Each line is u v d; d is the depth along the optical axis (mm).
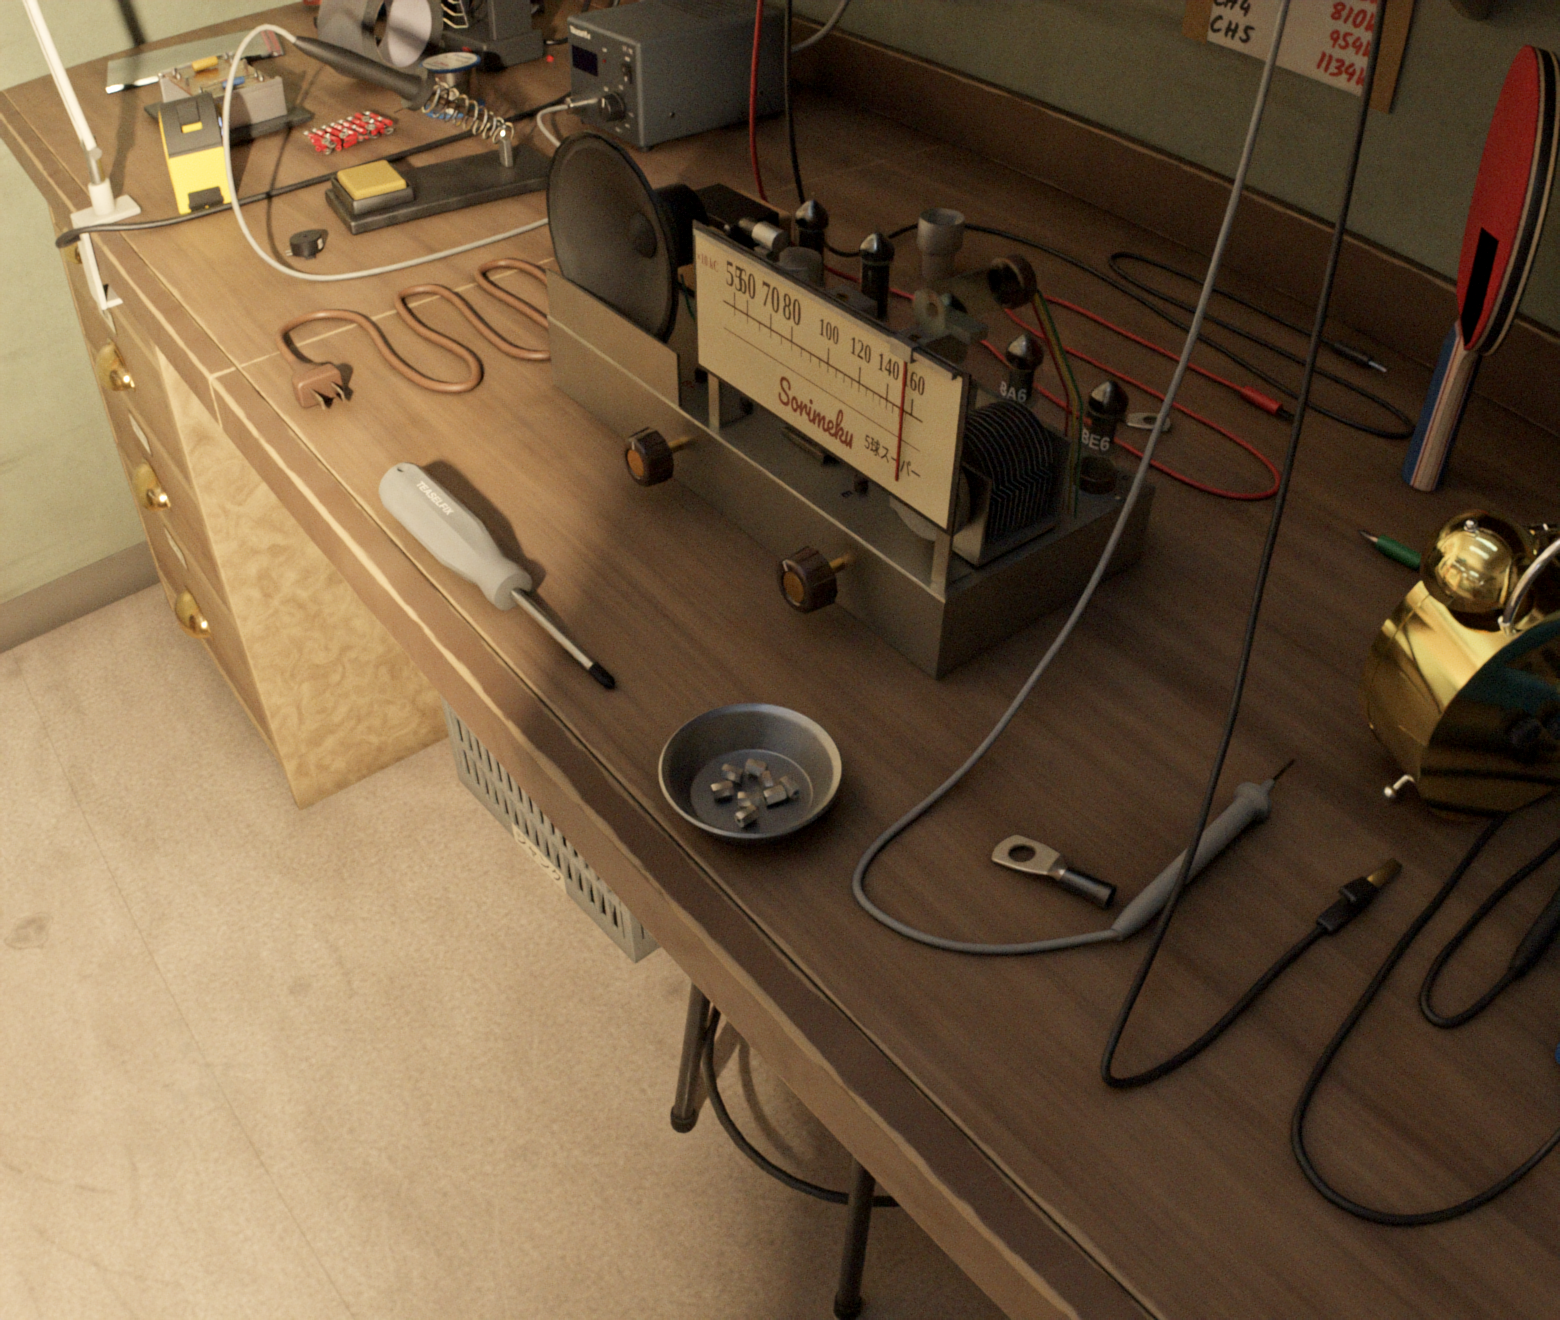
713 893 497
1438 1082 435
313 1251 1121
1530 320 752
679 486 693
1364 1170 411
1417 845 518
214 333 820
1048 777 545
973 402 675
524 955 1380
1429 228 792
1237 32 834
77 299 1436
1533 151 532
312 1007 1319
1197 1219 400
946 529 542
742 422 656
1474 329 608
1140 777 545
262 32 1345
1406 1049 446
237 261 902
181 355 821
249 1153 1190
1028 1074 442
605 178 657
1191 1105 432
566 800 540
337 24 1128
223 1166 1178
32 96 1250
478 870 1463
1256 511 689
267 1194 1160
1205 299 514
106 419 1646
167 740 1597
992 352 801
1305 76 812
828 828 523
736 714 546
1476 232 645
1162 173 923
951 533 541
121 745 1587
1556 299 741
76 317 1543
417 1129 1222
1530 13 667
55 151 1106
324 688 1447
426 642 610
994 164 1044
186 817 1504
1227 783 543
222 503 1240
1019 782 543
